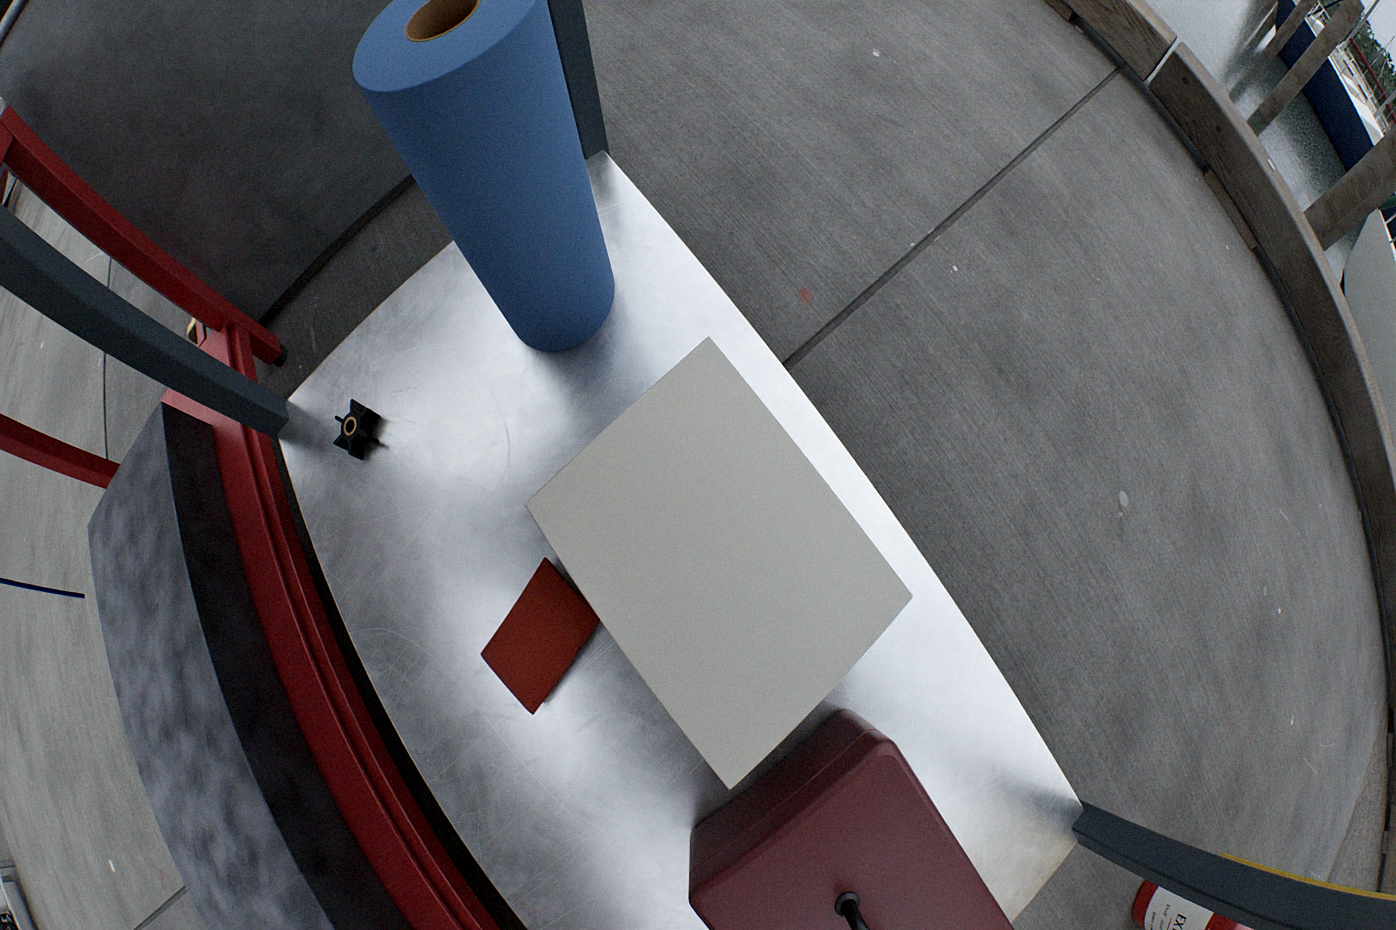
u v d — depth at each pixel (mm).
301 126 501
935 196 736
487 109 208
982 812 345
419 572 399
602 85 793
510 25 186
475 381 442
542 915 326
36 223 947
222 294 557
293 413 435
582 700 376
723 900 253
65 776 398
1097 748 521
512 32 187
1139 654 552
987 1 915
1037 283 700
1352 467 613
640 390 439
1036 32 896
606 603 309
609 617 307
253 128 441
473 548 405
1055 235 727
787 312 679
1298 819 395
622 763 364
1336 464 617
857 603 309
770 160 746
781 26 840
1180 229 756
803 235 710
